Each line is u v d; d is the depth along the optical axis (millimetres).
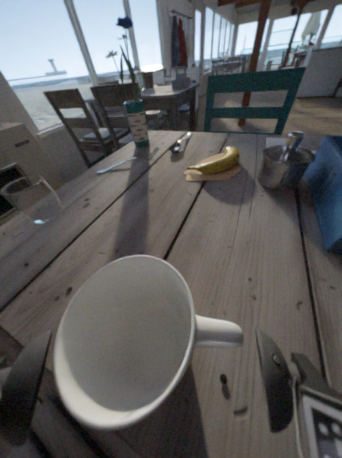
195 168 371
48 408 332
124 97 1137
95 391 92
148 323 163
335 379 126
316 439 52
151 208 302
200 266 208
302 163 257
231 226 252
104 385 105
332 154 245
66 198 356
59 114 1451
